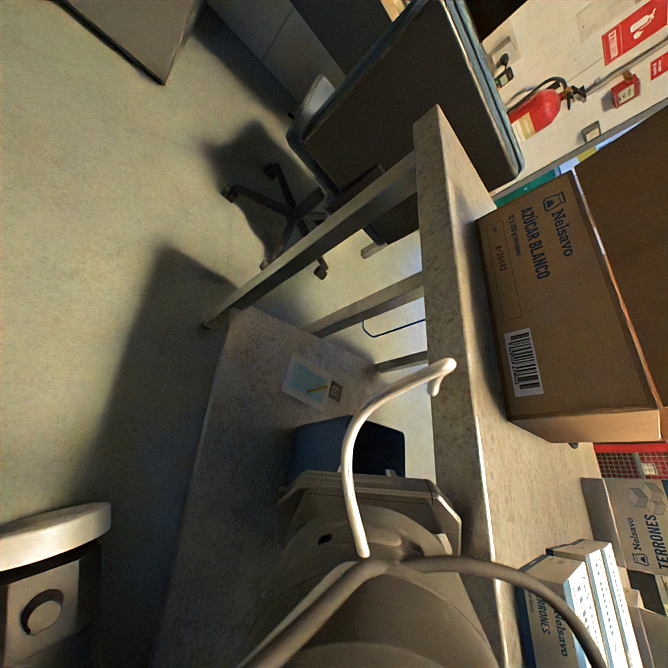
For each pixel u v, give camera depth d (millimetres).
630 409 230
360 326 1589
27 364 657
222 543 655
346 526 118
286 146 1498
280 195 1380
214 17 1344
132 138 945
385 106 657
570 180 317
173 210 987
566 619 99
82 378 719
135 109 975
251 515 715
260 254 1210
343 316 970
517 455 287
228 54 1353
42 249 722
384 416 1553
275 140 1447
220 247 1083
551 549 277
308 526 131
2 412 615
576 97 1571
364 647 68
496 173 720
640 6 1266
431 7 515
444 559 98
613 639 259
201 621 594
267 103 1470
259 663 55
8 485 598
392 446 890
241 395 770
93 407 721
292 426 861
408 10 545
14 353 647
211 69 1257
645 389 227
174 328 900
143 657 680
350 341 1497
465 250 326
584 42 1378
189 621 580
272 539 738
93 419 716
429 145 382
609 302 260
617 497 459
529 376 286
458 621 85
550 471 365
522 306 311
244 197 1221
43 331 689
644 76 1476
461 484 227
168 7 847
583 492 490
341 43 1384
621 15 1293
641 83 1502
